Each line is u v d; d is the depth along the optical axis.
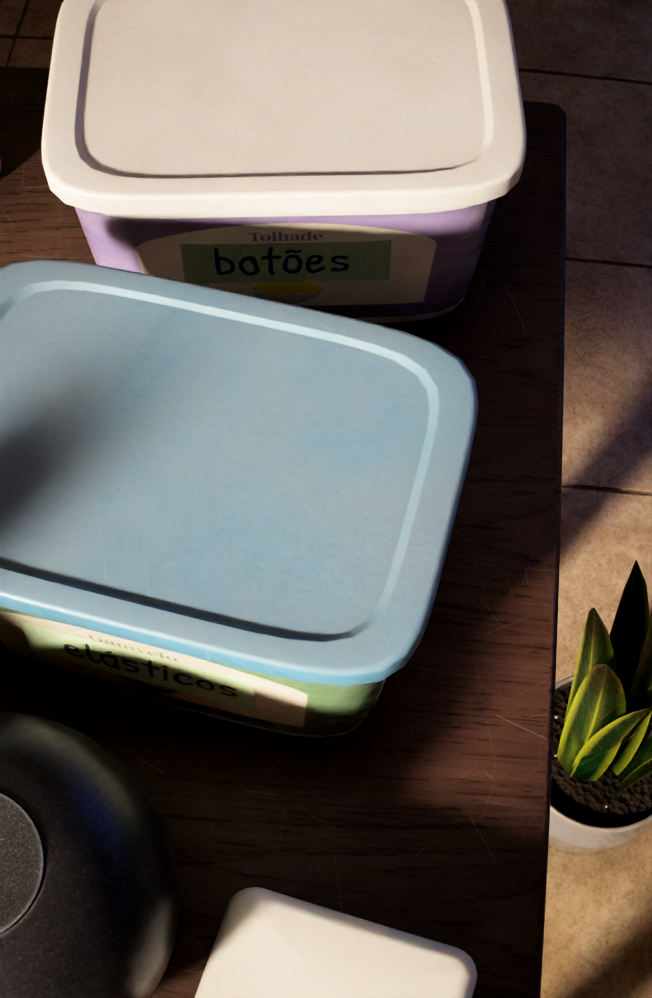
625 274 1.602
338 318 0.505
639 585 1.022
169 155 0.543
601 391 1.529
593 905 1.274
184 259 0.574
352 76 0.563
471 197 0.538
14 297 0.511
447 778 0.534
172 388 0.494
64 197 0.539
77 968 0.419
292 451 0.482
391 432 0.486
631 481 1.478
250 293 0.601
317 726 0.521
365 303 0.611
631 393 1.528
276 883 0.515
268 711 0.512
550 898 1.277
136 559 0.463
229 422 0.487
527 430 0.604
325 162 0.541
